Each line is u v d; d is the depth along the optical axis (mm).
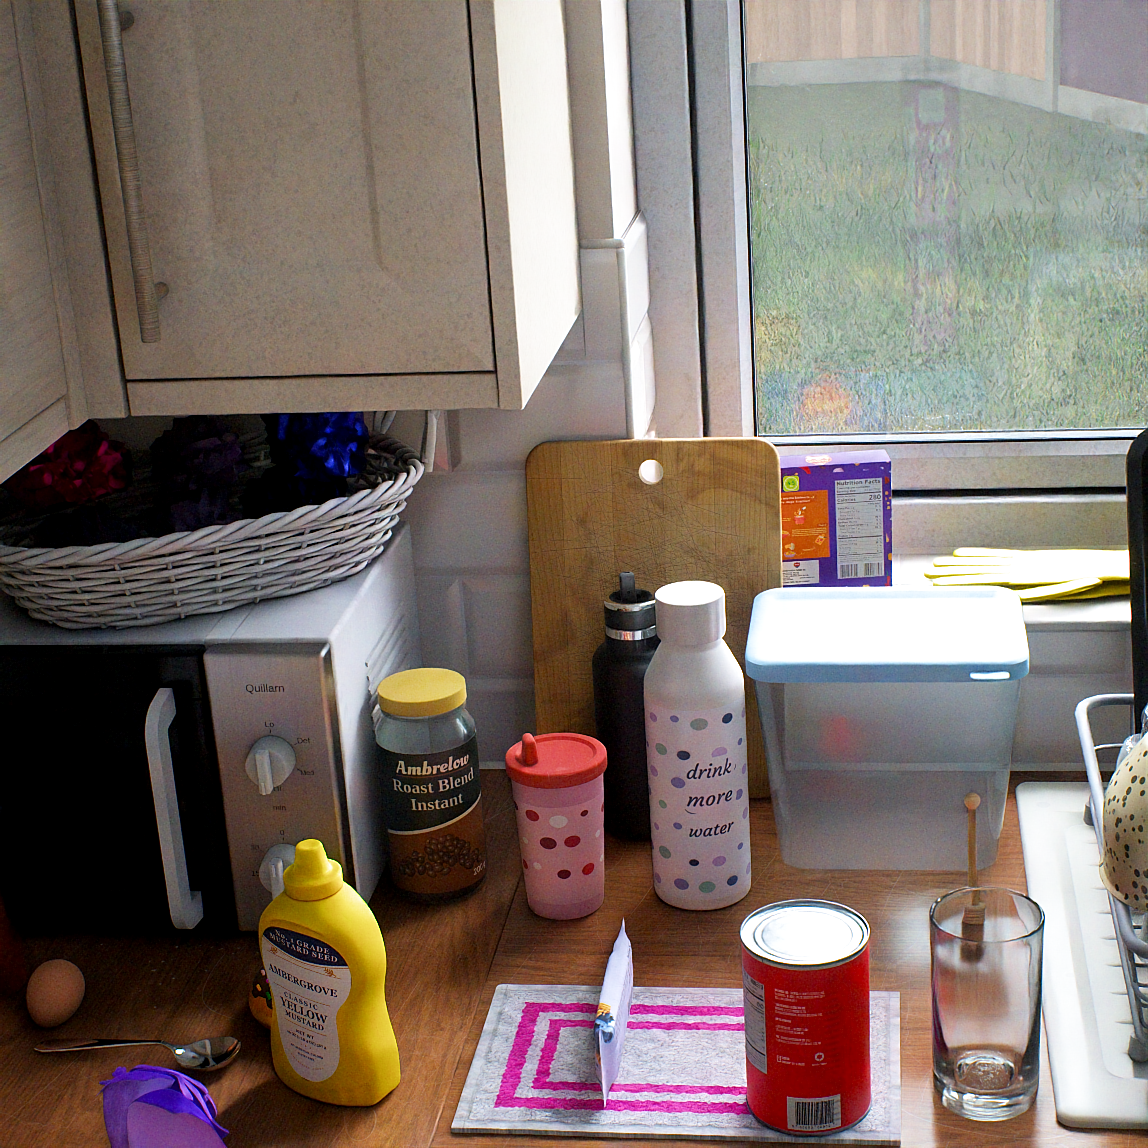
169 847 1620
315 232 1509
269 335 1534
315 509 1664
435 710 1687
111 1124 1361
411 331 1518
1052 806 1826
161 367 1554
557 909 1702
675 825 1683
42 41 1481
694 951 1648
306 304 1522
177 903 1636
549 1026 1551
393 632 1812
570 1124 1433
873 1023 1528
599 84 1765
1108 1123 1397
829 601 1803
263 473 1786
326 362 1535
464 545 1917
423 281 1504
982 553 1988
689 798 1670
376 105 1465
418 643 1912
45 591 1628
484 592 1931
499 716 1972
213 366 1548
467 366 1522
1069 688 1886
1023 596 1876
